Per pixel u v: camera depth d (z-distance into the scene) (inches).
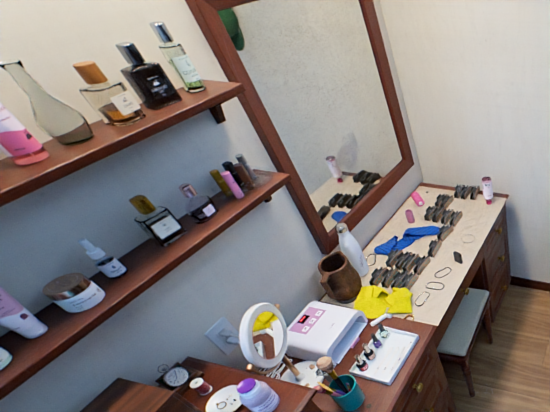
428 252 67.07
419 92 72.57
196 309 43.03
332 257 58.18
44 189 30.10
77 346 33.63
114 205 34.45
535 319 95.89
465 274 64.89
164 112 33.51
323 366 43.96
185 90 37.16
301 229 55.55
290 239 53.95
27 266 29.91
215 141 41.93
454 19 62.41
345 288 57.92
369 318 58.27
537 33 60.93
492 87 68.59
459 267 66.10
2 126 25.36
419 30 64.87
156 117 32.77
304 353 51.38
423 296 61.38
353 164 63.19
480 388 82.60
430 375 59.98
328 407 48.23
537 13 59.04
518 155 76.80
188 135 39.27
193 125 39.56
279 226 51.81
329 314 54.16
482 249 73.75
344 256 57.67
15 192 25.30
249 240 47.88
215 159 42.25
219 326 45.76
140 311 37.80
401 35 66.14
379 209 72.90
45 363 28.09
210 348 45.38
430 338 55.97
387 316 58.54
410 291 62.15
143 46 34.53
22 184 25.54
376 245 70.18
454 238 71.59
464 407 79.56
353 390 46.05
